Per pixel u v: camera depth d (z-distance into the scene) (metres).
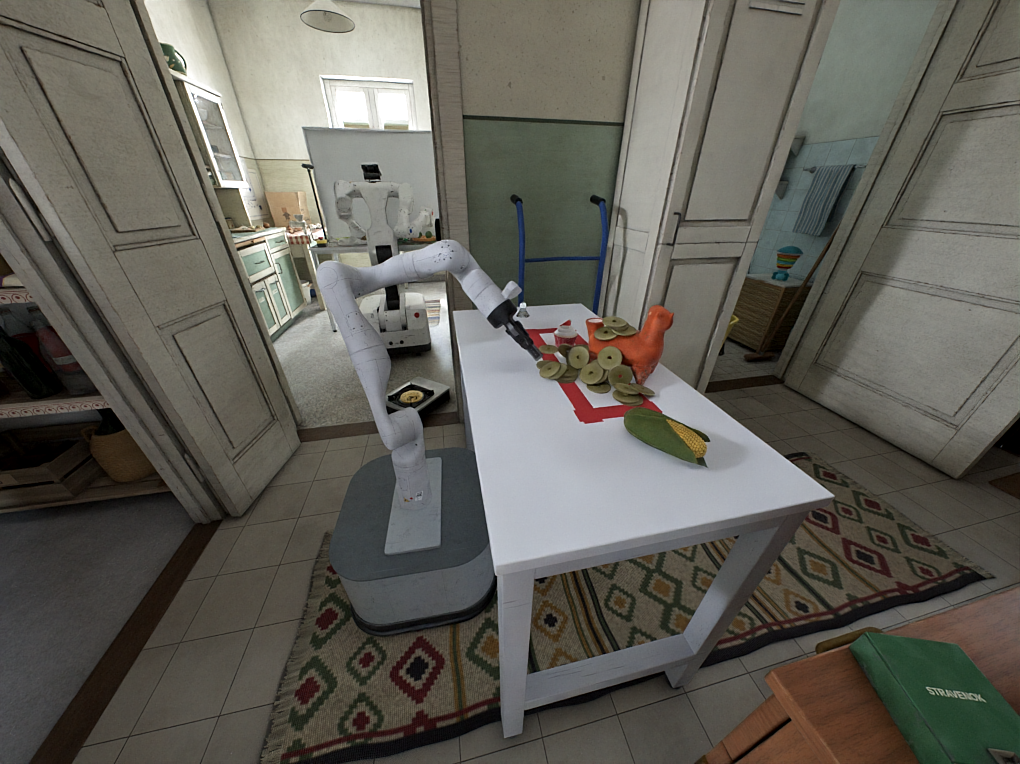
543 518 0.451
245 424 1.346
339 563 0.856
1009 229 1.290
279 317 2.916
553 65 1.177
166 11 2.587
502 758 0.758
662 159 1.117
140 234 0.958
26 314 1.211
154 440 1.093
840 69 2.189
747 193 1.151
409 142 3.093
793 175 2.550
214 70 3.144
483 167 1.288
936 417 1.546
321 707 0.830
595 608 1.036
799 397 2.123
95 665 0.899
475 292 0.774
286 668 0.901
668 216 1.130
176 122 1.157
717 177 1.103
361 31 3.433
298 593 1.073
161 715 0.814
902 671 0.239
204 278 1.154
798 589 1.082
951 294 1.463
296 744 0.770
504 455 0.560
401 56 3.592
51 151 0.755
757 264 2.921
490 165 1.289
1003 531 1.269
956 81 1.375
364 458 1.624
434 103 1.162
